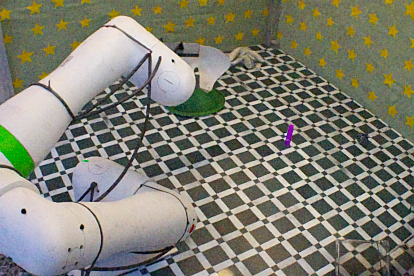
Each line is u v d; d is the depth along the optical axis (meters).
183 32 1.820
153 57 0.805
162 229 0.765
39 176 1.256
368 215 1.209
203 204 1.216
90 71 0.735
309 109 1.649
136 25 0.818
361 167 1.386
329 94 1.754
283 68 1.908
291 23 1.934
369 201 1.257
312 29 1.824
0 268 1.912
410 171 1.382
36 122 0.638
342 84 1.768
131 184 0.903
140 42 0.795
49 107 0.663
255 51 2.020
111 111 1.555
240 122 1.549
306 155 1.421
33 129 0.632
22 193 0.537
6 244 0.496
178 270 1.027
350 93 1.741
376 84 1.598
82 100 0.730
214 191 1.261
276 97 1.703
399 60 1.460
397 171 1.379
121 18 0.817
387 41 1.482
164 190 0.905
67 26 1.523
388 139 1.525
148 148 1.400
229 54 1.965
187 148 1.412
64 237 0.500
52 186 1.227
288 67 1.920
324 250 1.099
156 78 0.809
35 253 0.477
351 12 1.592
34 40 1.484
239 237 1.125
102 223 0.591
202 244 1.099
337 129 1.554
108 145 1.398
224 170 1.337
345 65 1.718
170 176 1.300
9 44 1.437
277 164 1.375
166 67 0.809
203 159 1.373
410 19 1.356
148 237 0.729
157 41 0.828
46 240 0.483
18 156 0.610
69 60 0.736
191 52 0.994
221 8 1.842
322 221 1.185
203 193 1.251
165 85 0.811
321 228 1.163
